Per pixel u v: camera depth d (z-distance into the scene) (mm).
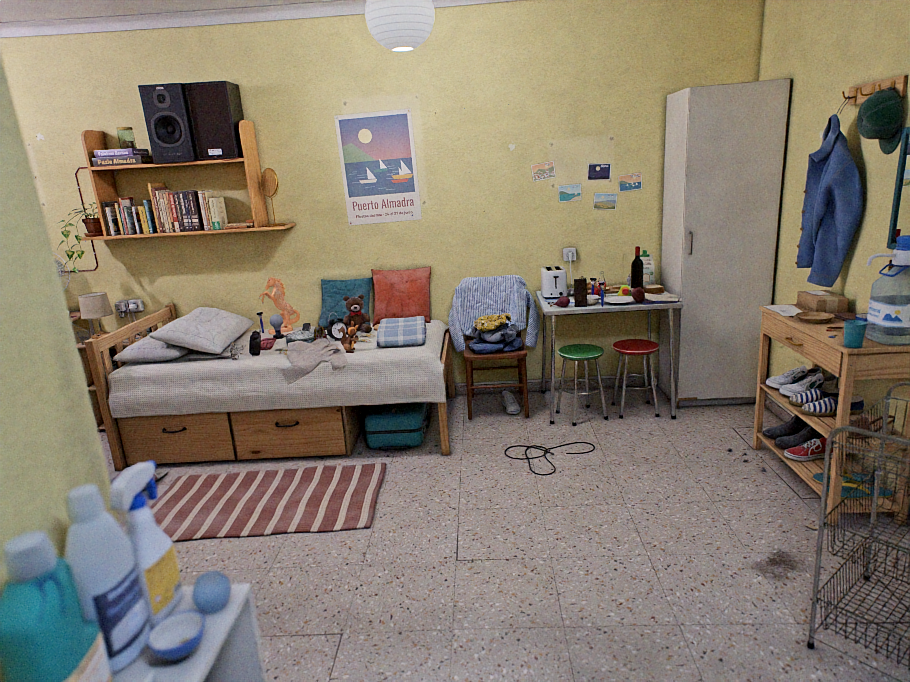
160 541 1149
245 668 1272
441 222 4200
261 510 3146
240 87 4016
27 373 1006
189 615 1101
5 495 952
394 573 2593
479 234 4212
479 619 2301
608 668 2051
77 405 1119
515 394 4464
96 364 3527
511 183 4112
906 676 1969
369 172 4127
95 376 3548
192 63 3989
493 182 4115
